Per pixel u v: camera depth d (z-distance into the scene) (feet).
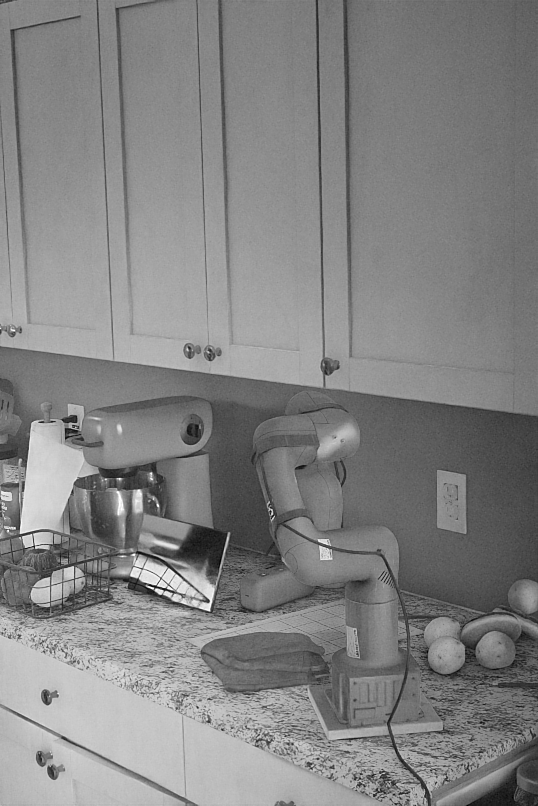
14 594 8.220
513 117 6.104
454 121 6.363
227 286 7.743
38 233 9.206
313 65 6.978
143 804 7.410
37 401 11.443
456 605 8.120
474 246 6.372
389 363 6.854
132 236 8.400
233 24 7.437
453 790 5.924
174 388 9.973
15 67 9.147
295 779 6.416
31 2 8.853
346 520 8.769
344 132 6.876
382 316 6.882
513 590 7.506
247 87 7.420
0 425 11.213
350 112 6.861
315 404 6.715
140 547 8.584
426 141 6.508
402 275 6.741
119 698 7.481
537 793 5.587
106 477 8.984
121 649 7.520
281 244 7.381
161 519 8.515
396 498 8.402
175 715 7.095
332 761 6.027
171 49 7.870
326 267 7.104
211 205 7.745
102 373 10.654
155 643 7.605
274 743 6.322
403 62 6.551
